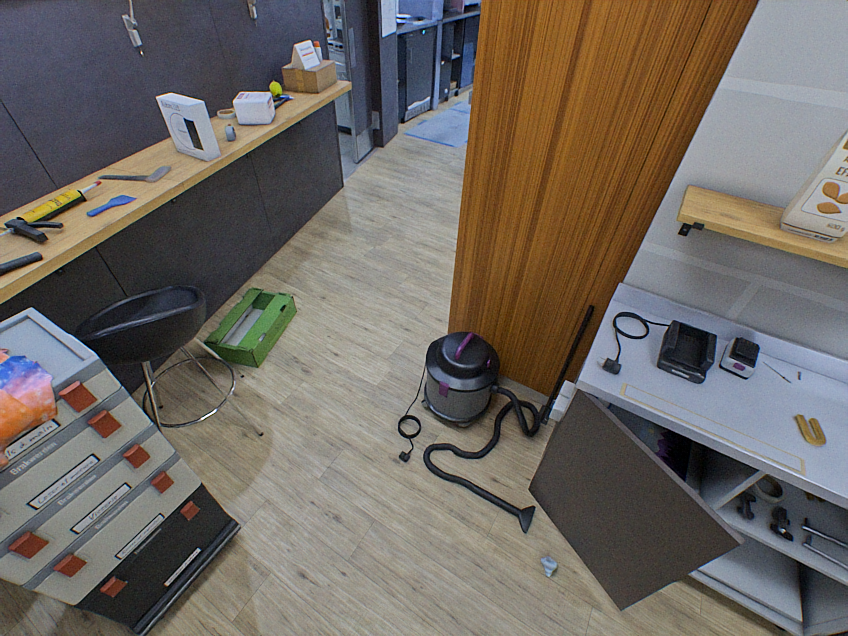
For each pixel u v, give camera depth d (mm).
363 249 3195
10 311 1543
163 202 1616
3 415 760
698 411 1118
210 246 2453
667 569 1147
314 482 1844
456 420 1981
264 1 2413
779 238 936
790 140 970
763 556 1517
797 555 1218
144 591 1286
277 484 1833
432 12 4949
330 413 2109
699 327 1344
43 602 1494
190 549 1404
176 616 1475
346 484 1842
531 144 1407
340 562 1615
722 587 1471
